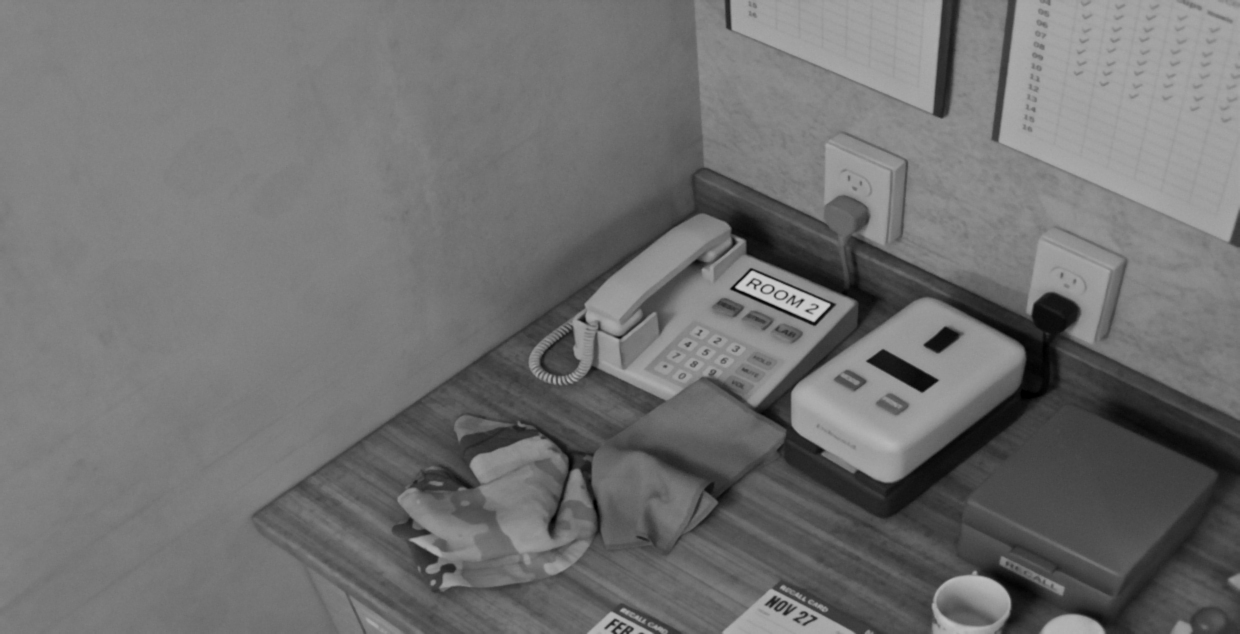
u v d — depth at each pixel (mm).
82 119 1175
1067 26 1317
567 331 1726
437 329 1639
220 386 1455
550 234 1683
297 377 1526
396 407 1666
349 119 1377
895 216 1638
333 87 1341
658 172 1757
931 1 1396
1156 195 1386
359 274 1504
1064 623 1401
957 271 1660
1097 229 1485
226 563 1611
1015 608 1478
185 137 1258
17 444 1314
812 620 1479
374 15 1326
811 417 1511
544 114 1561
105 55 1156
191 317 1378
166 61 1200
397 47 1367
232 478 1542
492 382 1692
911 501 1565
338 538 1568
